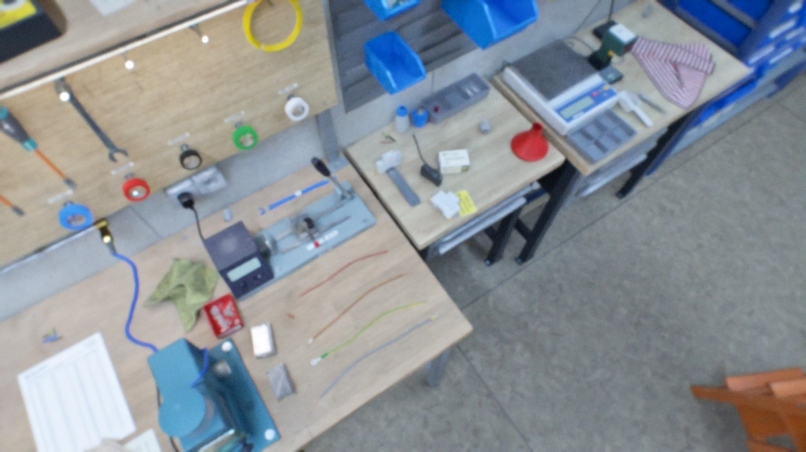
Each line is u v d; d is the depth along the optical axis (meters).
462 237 1.692
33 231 1.126
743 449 2.022
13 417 1.243
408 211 1.522
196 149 1.214
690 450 2.020
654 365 2.181
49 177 1.042
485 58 1.731
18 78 0.705
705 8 2.014
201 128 1.172
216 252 1.314
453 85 1.725
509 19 1.361
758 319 2.281
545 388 2.135
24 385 1.279
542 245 2.463
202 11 0.788
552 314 2.293
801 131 2.798
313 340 1.331
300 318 1.360
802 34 2.148
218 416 1.021
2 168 0.969
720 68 1.804
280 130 1.333
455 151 1.582
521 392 2.127
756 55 2.017
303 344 1.326
